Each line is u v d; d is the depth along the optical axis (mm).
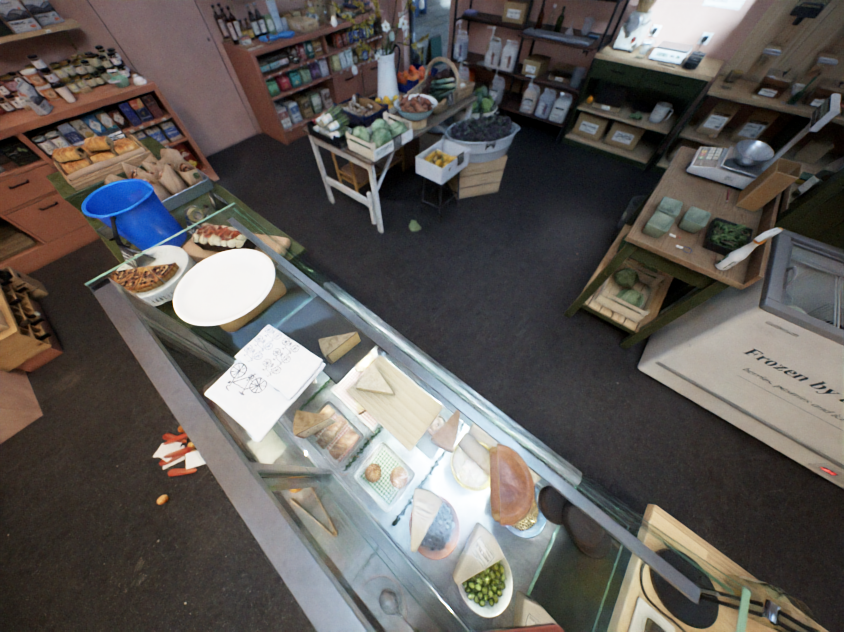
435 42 4913
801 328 1158
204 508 1547
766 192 1466
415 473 1030
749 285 1361
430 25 6589
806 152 2505
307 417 751
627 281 1959
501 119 2541
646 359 1836
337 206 2969
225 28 2994
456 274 2429
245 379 594
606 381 1893
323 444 1076
